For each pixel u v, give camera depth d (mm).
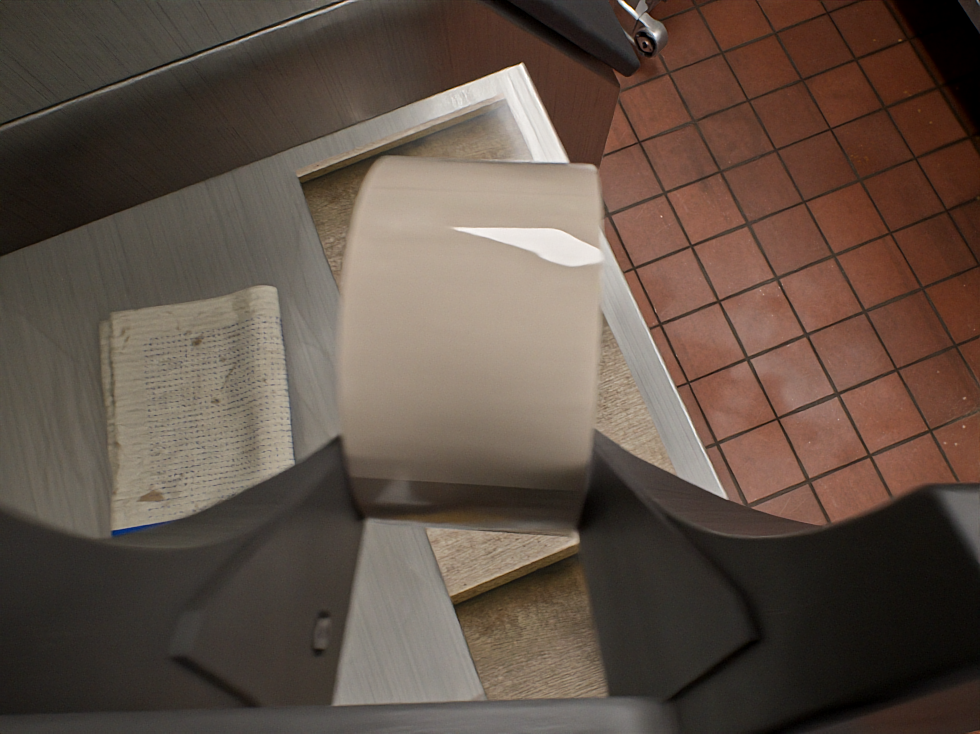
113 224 553
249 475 477
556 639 468
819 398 1378
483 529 135
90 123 526
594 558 123
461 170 123
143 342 514
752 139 1510
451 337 106
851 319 1412
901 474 1339
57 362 529
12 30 427
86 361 528
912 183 1473
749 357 1402
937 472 1337
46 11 424
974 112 1505
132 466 492
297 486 94
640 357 513
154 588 53
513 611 473
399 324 107
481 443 111
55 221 622
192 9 464
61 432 516
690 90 1542
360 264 109
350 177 551
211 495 487
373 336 107
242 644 70
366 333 107
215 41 497
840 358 1394
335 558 112
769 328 1414
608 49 709
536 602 474
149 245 548
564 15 630
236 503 87
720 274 1443
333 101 613
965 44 1543
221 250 544
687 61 1559
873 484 1337
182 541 65
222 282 538
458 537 485
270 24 502
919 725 51
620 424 499
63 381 525
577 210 113
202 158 618
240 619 69
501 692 462
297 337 526
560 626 470
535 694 461
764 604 57
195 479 489
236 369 504
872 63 1541
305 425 511
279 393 495
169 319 517
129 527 477
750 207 1474
